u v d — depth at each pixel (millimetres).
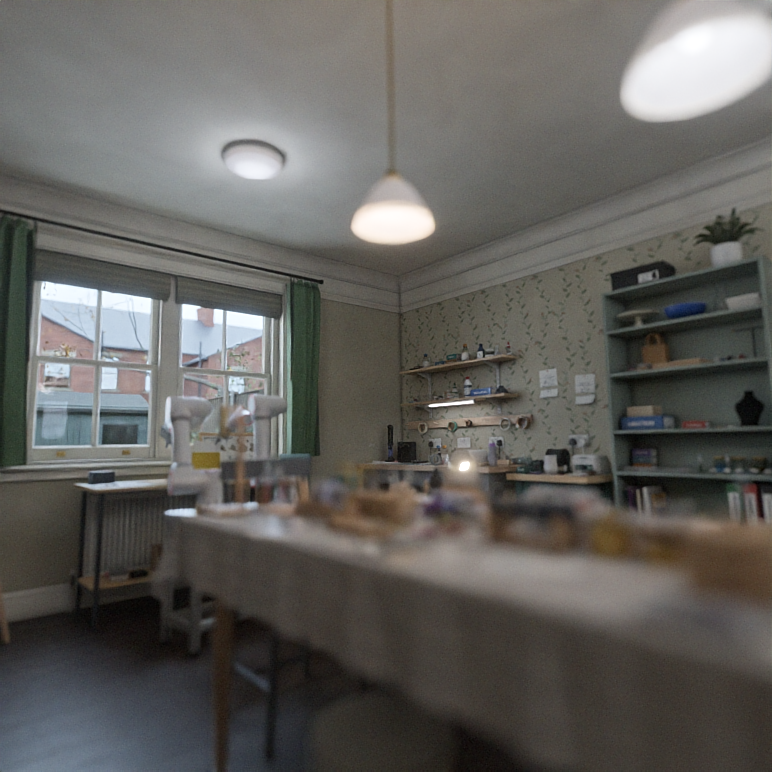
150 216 3825
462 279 4803
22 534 3259
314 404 4444
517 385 4277
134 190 3483
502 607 750
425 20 2137
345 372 4908
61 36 2209
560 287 4041
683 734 567
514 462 4088
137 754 1766
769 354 2766
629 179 3445
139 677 2347
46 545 3329
